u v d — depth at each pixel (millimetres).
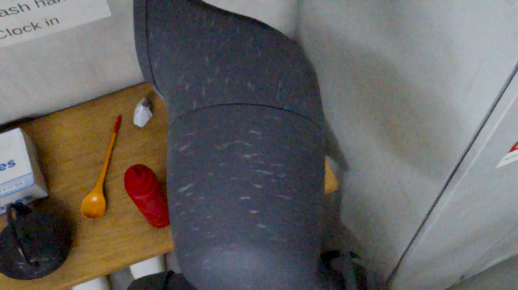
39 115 915
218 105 337
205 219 309
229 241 307
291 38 1189
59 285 795
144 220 899
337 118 1094
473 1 540
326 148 1262
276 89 358
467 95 609
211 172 318
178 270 1226
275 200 328
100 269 831
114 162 927
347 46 904
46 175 870
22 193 800
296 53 388
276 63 368
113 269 845
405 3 669
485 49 549
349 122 1028
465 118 629
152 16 372
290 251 326
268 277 318
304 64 390
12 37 743
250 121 337
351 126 1025
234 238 308
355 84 927
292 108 361
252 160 328
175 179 325
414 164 809
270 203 325
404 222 939
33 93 863
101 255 842
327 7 936
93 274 823
